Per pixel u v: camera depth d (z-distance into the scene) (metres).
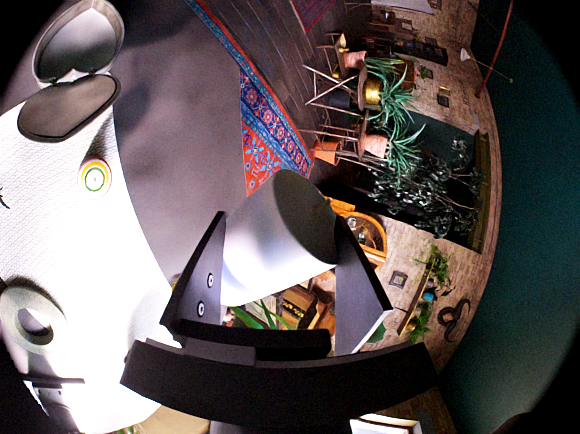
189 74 0.183
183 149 0.233
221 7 0.553
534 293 0.563
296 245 0.092
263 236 0.099
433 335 1.930
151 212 0.217
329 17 1.468
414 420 0.837
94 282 0.140
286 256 0.097
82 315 0.114
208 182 0.300
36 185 0.052
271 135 1.547
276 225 0.094
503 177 1.738
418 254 2.339
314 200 0.127
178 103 0.193
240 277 0.118
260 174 1.614
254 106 1.228
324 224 0.119
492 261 1.725
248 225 0.106
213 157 0.290
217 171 0.310
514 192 1.388
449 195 4.595
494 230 1.790
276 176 0.109
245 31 0.805
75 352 0.083
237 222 0.115
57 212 0.085
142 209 0.203
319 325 2.035
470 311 1.734
